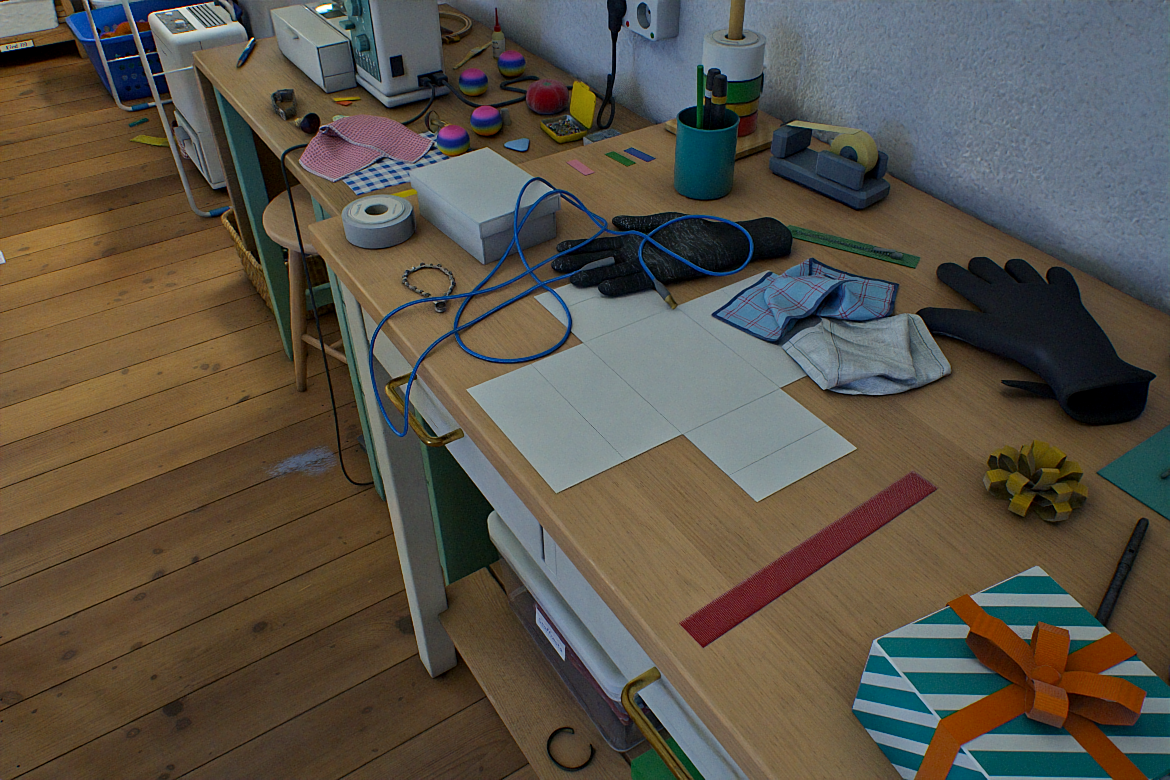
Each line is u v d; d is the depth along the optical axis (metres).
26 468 1.978
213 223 2.796
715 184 1.089
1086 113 0.933
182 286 2.527
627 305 0.931
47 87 3.640
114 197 2.927
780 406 0.809
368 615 1.679
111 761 1.463
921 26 1.060
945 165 1.101
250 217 2.026
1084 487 0.705
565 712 1.351
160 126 3.350
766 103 1.323
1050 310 0.861
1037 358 0.818
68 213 2.847
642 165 1.177
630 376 0.842
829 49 1.188
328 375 1.730
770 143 1.208
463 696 1.550
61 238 2.730
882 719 0.549
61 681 1.575
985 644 0.524
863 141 1.056
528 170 1.167
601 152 1.207
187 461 1.993
